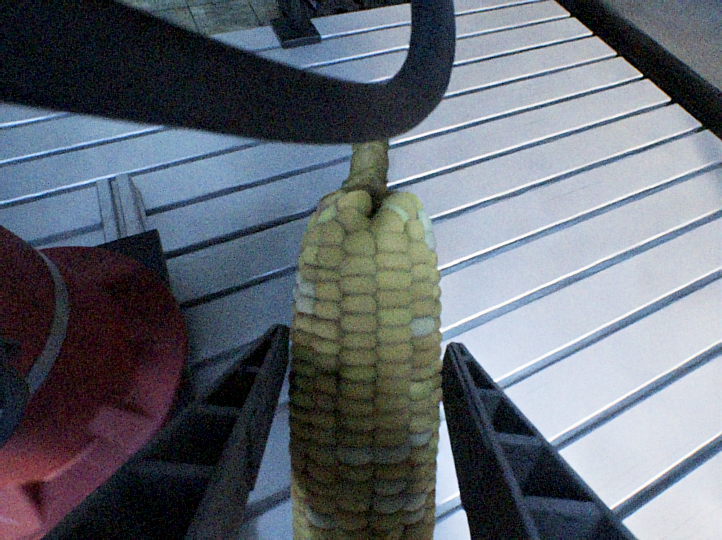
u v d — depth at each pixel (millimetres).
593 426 313
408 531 95
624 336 350
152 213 382
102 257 295
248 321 327
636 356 341
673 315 365
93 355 216
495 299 358
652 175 459
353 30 558
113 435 228
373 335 90
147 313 277
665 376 347
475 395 88
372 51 536
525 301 373
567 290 369
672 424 314
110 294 266
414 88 52
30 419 184
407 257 92
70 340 199
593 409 315
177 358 263
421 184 421
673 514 282
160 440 66
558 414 310
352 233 91
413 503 95
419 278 95
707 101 553
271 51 517
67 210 367
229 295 339
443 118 478
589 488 66
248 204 388
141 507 65
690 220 428
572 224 426
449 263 373
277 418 291
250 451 76
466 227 397
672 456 302
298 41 519
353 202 96
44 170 388
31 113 425
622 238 407
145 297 282
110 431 228
